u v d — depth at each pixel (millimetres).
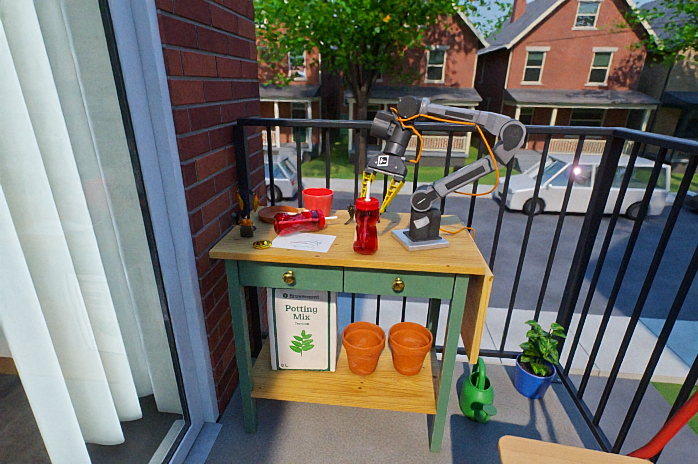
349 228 1213
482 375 1377
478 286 1035
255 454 1271
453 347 1108
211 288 1279
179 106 1019
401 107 975
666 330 982
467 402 1406
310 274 1067
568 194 1327
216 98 1229
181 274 1143
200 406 1335
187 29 1029
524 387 1509
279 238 1125
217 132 1251
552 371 1511
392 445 1311
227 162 1346
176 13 973
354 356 1306
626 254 1154
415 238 1092
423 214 1060
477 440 1335
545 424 1403
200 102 1125
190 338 1237
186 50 1039
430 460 1261
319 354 1332
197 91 1103
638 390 1071
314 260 1010
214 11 1182
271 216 1294
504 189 1343
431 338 1325
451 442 1326
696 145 895
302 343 1313
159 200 1020
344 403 1237
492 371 1659
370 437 1339
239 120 1325
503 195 1352
